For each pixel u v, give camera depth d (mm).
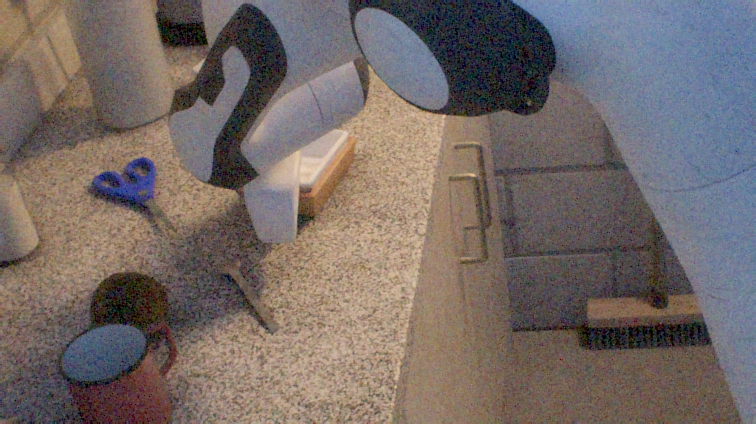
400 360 1008
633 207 2184
